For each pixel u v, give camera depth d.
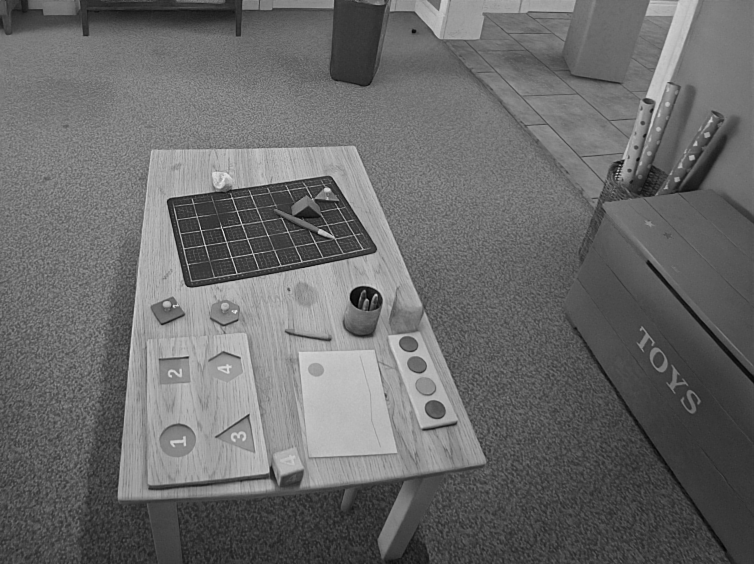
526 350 1.528
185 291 1.114
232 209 1.356
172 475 0.749
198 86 3.002
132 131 2.574
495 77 3.249
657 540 1.038
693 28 1.667
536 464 1.205
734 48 1.504
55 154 2.370
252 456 0.785
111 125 2.610
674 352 1.177
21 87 2.888
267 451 0.805
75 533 1.042
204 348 0.974
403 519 0.925
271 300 1.104
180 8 3.523
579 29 3.267
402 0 4.181
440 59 3.448
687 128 1.685
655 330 1.245
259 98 2.914
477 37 3.772
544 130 2.712
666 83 1.761
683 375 1.143
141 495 0.728
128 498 0.723
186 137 2.554
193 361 0.946
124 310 1.644
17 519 1.054
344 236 1.282
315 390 0.912
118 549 1.021
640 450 1.220
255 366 0.956
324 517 1.104
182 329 1.025
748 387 0.982
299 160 1.562
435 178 2.335
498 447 1.252
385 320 1.061
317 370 0.950
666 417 1.178
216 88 2.991
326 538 1.062
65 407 1.323
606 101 3.009
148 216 1.320
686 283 1.179
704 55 1.621
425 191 2.253
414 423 0.852
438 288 1.771
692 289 1.160
